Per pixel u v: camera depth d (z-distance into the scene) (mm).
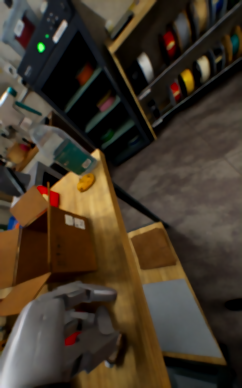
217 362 618
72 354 106
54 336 101
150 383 186
